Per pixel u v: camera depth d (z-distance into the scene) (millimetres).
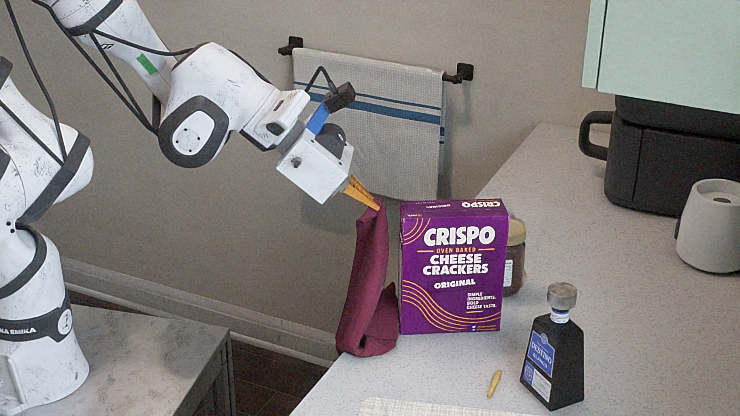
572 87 2294
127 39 1441
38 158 1323
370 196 1512
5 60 1335
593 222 1901
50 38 2956
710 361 1506
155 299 3218
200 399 1527
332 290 2883
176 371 1511
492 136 2440
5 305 1375
